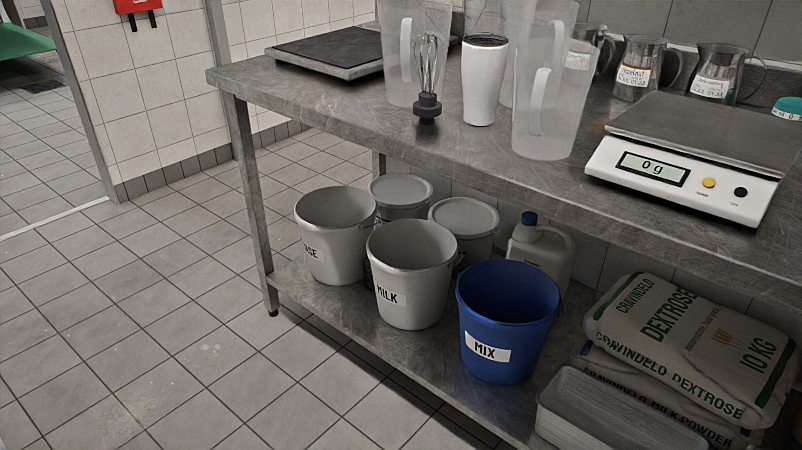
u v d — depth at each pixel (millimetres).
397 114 1185
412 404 1628
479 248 1741
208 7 2565
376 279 1552
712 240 782
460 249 1597
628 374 1347
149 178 2670
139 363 1759
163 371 1731
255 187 1655
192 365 1753
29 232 2394
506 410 1372
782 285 715
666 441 1239
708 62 1156
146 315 1949
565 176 945
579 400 1364
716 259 758
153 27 2404
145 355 1788
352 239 1671
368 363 1763
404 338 1582
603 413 1330
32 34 4368
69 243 2324
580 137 1085
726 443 1236
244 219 2490
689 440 1197
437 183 2035
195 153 2822
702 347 1264
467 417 1590
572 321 1645
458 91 1311
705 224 818
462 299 1349
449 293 1752
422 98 1109
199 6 2554
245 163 1594
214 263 2210
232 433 1541
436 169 1039
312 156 3045
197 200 2633
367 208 1821
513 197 946
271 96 1294
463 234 1687
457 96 1282
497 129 1118
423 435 1538
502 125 1135
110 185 2549
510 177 942
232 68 1457
